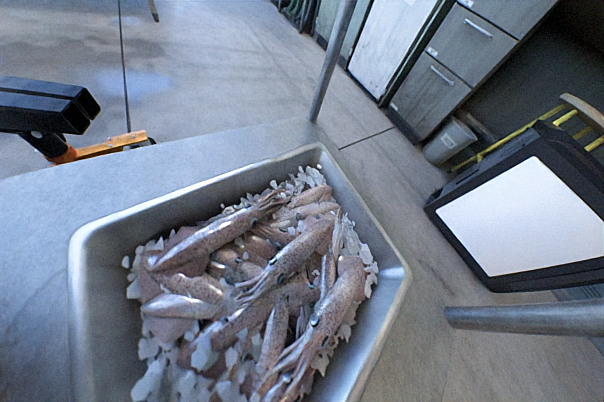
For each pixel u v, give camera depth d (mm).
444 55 949
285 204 271
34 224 174
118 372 127
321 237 238
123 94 585
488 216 647
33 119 235
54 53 568
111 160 242
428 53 1071
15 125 234
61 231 181
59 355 138
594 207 428
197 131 617
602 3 511
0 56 483
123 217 163
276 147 384
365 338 198
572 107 650
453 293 648
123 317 151
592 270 458
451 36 900
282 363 161
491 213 636
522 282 614
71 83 531
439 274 675
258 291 181
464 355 526
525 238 573
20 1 641
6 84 228
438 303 318
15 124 233
